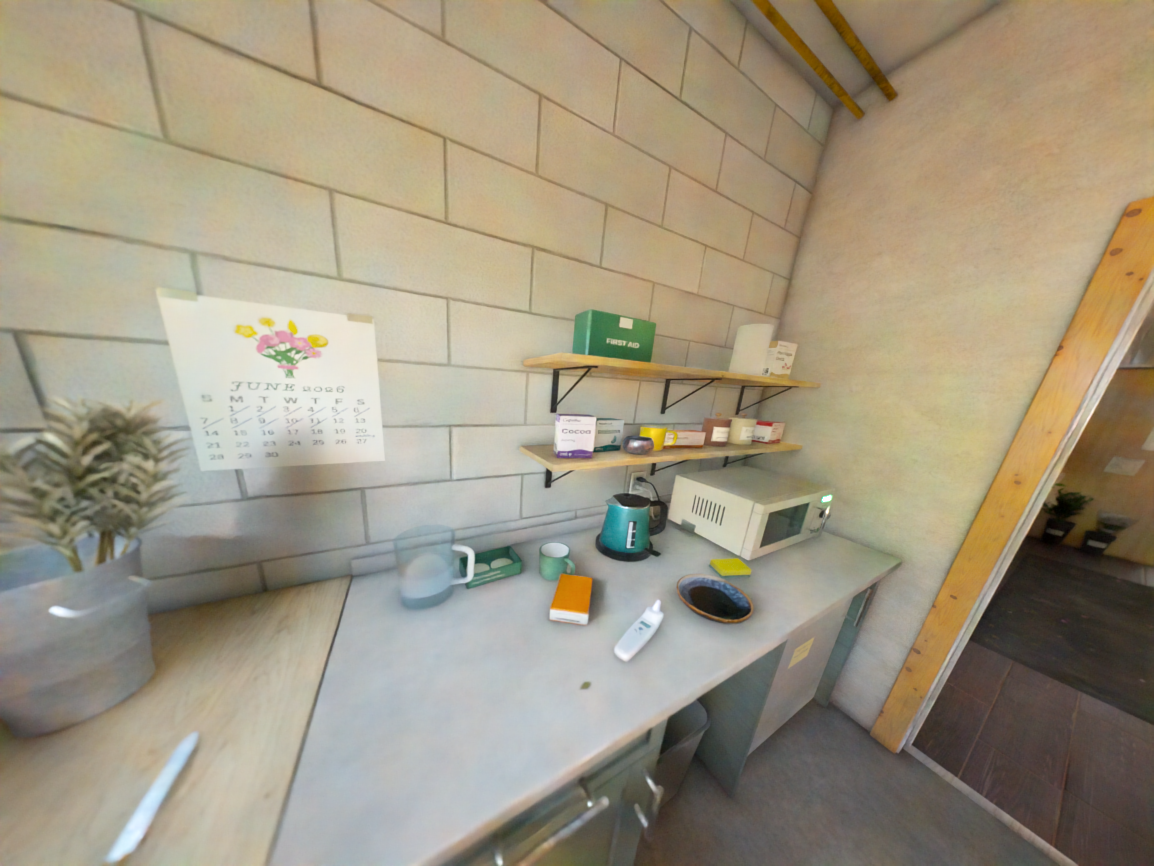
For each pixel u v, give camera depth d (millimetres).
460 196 652
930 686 942
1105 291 678
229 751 389
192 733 399
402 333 670
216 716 427
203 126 474
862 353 1056
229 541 627
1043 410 751
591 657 554
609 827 553
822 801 890
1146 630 1683
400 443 728
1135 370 2453
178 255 497
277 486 640
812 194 1163
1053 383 737
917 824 851
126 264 476
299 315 582
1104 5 672
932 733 1093
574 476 999
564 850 496
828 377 1145
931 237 906
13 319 443
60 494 359
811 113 1053
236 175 503
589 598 659
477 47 600
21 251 431
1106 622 1731
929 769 983
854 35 806
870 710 1082
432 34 565
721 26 820
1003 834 840
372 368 659
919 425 945
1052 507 2723
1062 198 724
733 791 881
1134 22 645
